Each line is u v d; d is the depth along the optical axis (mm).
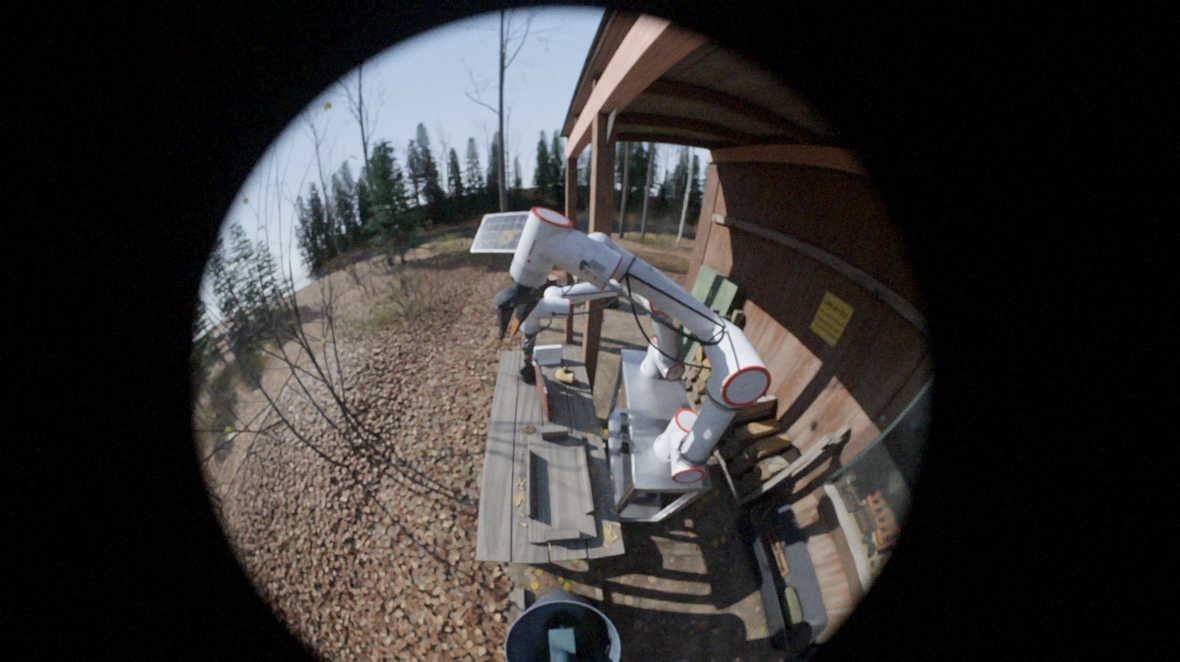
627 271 435
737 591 806
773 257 1116
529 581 1017
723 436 1452
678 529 1213
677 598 873
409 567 1059
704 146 1231
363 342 3045
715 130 810
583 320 3215
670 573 1003
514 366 1209
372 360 2694
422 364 2891
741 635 565
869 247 372
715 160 1264
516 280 429
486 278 5464
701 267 1896
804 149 452
